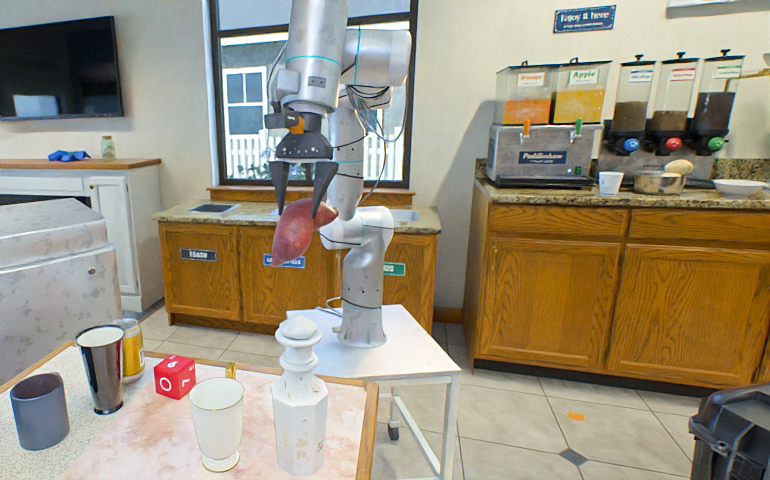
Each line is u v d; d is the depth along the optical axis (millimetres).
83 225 1412
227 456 678
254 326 2750
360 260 1349
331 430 772
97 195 2984
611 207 1884
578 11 2242
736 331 1836
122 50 3086
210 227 2579
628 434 1807
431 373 1252
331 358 1335
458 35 2434
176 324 2911
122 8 3012
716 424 1075
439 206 2677
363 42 810
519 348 2129
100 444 756
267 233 2475
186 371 876
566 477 1606
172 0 2890
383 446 1784
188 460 714
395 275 2310
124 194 2913
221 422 651
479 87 2462
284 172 805
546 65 1996
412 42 2610
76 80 3160
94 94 3141
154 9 2943
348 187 1277
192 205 2943
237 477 677
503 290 2085
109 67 3053
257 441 751
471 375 2246
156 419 815
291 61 754
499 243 2037
